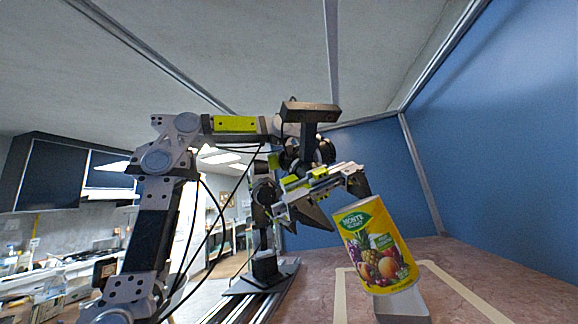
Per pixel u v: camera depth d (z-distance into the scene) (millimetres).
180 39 1236
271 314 488
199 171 4763
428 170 980
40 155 1972
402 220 1018
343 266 754
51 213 2176
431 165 939
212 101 717
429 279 551
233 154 3825
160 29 1151
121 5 996
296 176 345
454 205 817
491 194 605
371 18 1307
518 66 445
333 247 1052
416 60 1803
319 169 320
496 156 557
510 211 549
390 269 201
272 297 546
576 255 409
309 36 1371
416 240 937
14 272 1784
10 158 1934
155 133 2467
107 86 1536
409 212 1020
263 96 2027
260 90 1914
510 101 481
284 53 1490
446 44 624
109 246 2409
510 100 481
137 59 1332
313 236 1099
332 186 318
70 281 1125
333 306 494
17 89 1423
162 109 1968
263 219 732
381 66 1843
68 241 2264
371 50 1608
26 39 1086
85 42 1157
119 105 1795
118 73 1426
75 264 1907
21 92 1457
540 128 427
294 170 353
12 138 2013
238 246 5319
